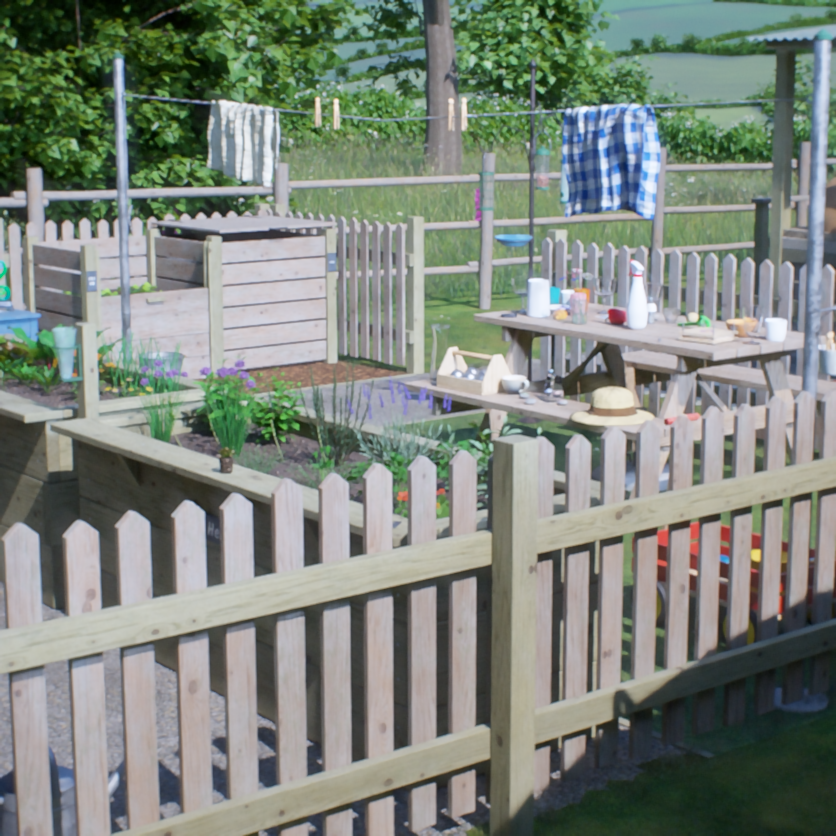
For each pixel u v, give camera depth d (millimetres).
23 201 11348
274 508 3641
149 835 3516
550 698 4615
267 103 13875
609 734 4393
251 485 4707
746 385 7912
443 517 4488
